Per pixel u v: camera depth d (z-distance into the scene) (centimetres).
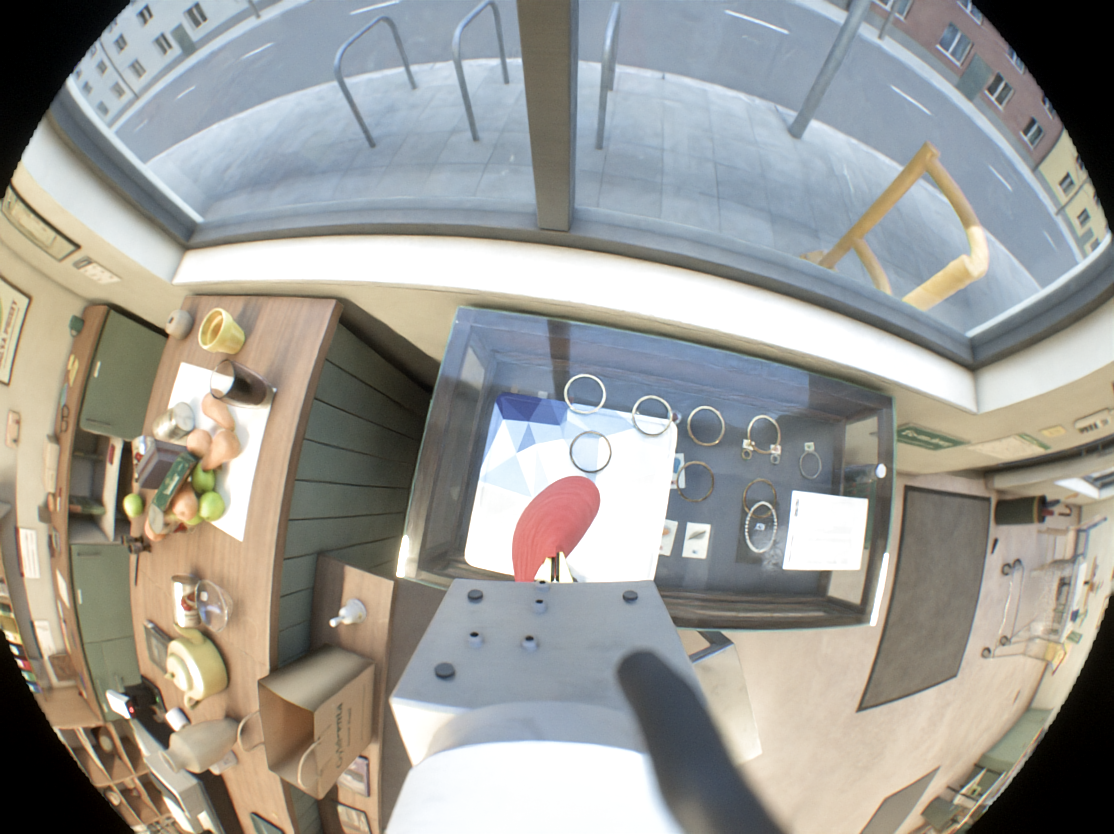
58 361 75.5
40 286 50.0
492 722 6.8
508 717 6.9
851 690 124.8
